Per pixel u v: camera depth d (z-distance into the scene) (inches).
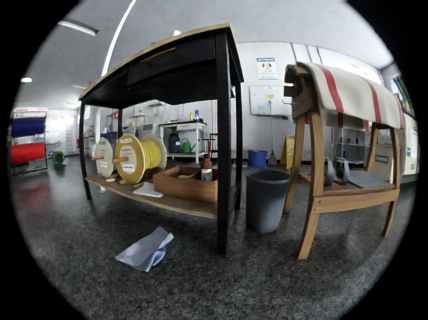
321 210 13.44
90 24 32.79
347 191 12.53
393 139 8.73
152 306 7.25
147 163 28.32
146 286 9.99
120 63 17.41
